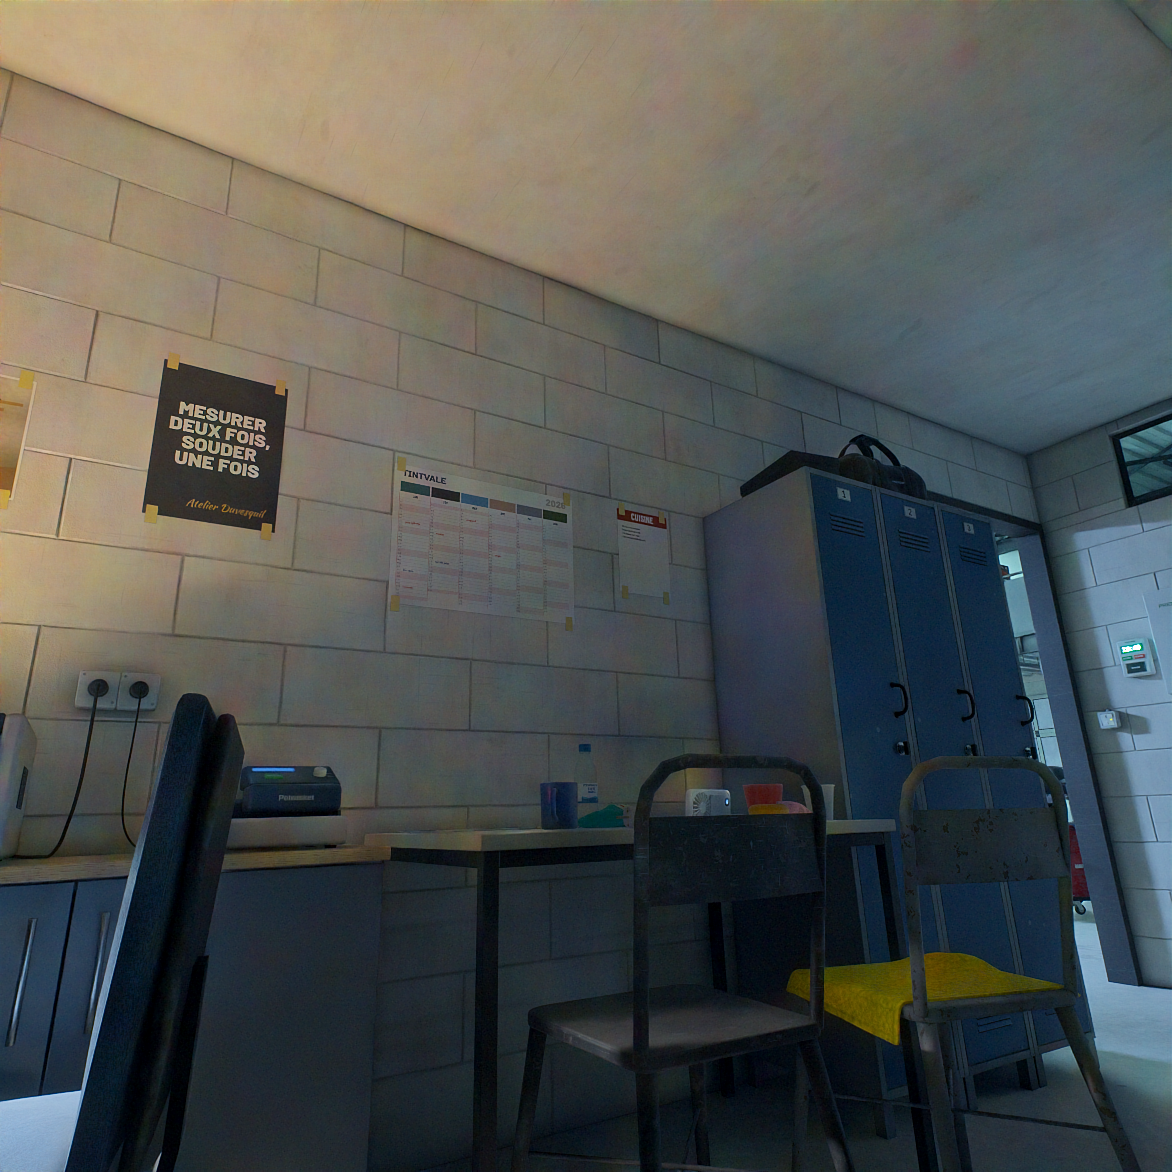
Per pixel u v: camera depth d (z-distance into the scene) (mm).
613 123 2155
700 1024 1218
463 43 1927
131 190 2053
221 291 2108
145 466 1891
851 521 2479
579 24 1889
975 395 3628
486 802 2118
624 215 2481
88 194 1993
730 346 3187
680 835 1139
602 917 2210
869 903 2079
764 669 2462
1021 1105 2116
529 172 2308
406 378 2338
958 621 2642
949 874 1325
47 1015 1200
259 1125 1302
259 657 1911
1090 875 3679
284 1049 1347
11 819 1309
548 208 2444
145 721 1753
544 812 1651
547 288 2737
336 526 2101
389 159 2251
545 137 2192
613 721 2403
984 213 2525
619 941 2218
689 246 2623
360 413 2228
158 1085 701
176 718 768
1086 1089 2229
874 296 2908
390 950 1892
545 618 2371
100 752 1691
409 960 1909
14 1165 757
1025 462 4243
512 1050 1983
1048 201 2486
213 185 2178
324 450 2141
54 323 1871
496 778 2152
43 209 1927
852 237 2607
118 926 719
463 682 2175
